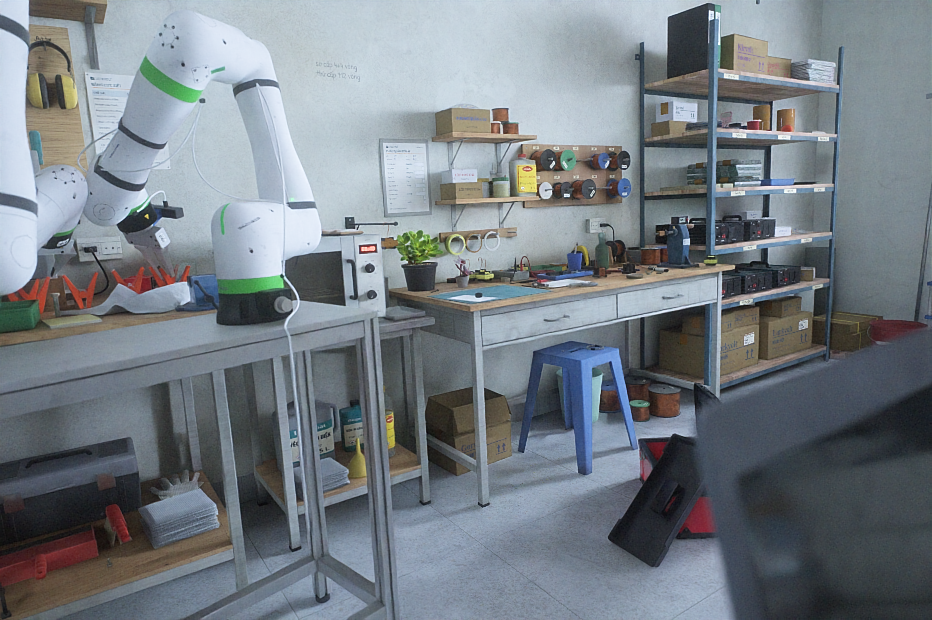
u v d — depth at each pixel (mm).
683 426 2859
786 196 4184
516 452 2654
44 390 912
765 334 3544
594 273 2572
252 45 1373
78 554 1583
